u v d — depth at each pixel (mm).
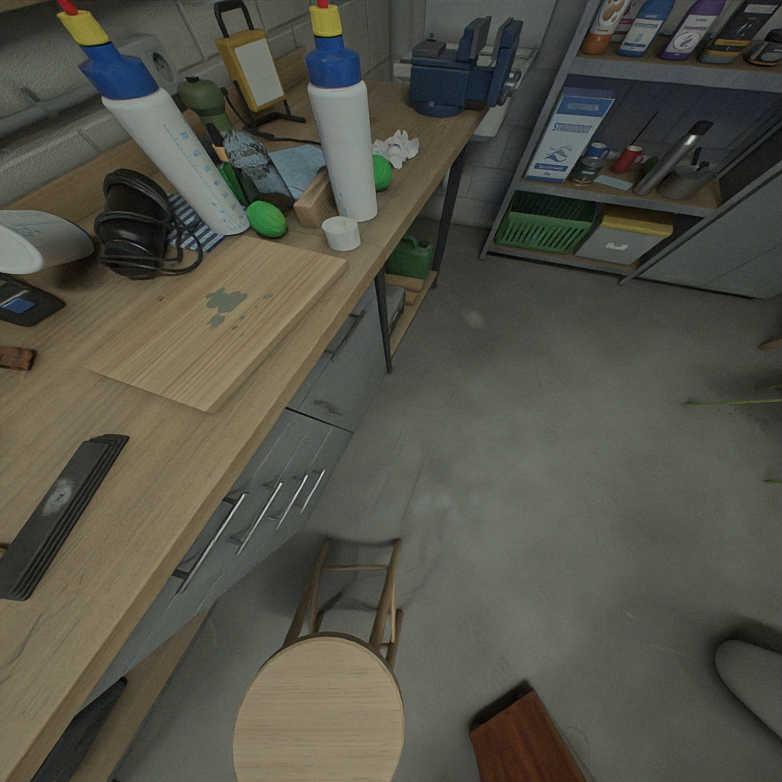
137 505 273
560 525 1021
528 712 736
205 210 411
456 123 656
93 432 308
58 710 212
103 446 281
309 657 468
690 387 1281
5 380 339
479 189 1587
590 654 857
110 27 441
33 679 216
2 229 286
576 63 826
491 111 1023
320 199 457
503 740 699
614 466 1118
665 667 842
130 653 324
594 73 836
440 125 652
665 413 1222
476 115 676
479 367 1336
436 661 851
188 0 511
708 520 1026
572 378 1306
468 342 1405
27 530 246
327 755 417
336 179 409
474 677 834
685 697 812
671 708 802
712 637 874
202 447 300
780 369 1323
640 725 787
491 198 1620
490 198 1622
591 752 763
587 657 853
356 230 423
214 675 838
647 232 1287
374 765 412
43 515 252
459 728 785
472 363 1347
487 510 1045
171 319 361
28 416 317
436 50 579
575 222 1335
